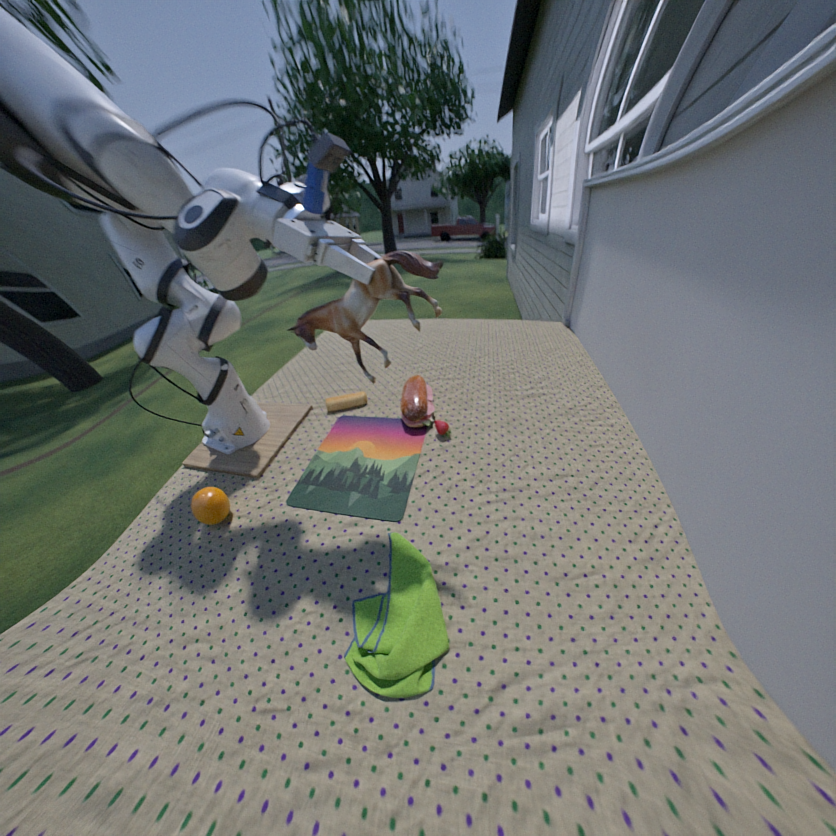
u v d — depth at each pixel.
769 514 0.286
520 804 0.231
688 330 0.469
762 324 0.302
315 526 0.541
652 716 0.269
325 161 0.286
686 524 0.457
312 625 0.399
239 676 0.334
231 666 0.344
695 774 0.239
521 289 3.889
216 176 0.311
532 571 0.447
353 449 0.705
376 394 0.902
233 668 0.342
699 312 0.431
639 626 0.355
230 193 0.307
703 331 0.425
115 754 0.277
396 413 0.815
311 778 0.252
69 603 0.409
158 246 0.461
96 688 0.321
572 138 1.357
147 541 0.511
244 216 0.326
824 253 0.253
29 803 0.270
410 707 0.312
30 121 0.324
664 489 0.542
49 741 0.295
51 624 0.386
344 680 0.339
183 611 0.403
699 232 0.402
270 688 0.326
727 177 0.348
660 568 0.417
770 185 0.301
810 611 0.247
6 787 0.280
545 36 1.955
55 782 0.274
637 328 0.677
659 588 0.392
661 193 0.493
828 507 0.237
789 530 0.263
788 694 0.263
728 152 0.351
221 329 0.576
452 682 0.334
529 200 3.023
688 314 0.464
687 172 0.417
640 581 0.407
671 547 0.442
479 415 0.783
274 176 0.305
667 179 0.468
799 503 0.256
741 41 0.508
